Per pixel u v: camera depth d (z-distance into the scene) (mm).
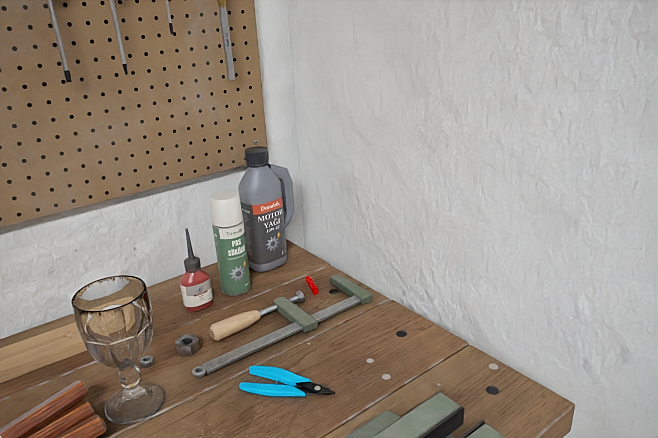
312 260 1029
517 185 701
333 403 674
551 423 628
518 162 690
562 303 696
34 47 741
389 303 879
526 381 694
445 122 767
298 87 1031
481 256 784
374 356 755
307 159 1075
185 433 639
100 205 884
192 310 877
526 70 645
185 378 730
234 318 813
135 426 656
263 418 655
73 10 757
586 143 611
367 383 705
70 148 806
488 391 679
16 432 594
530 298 735
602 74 576
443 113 765
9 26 716
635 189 582
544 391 676
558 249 679
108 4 782
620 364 655
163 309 893
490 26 667
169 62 861
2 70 725
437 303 888
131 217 922
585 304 670
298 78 1023
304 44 979
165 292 944
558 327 711
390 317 842
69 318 881
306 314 828
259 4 954
